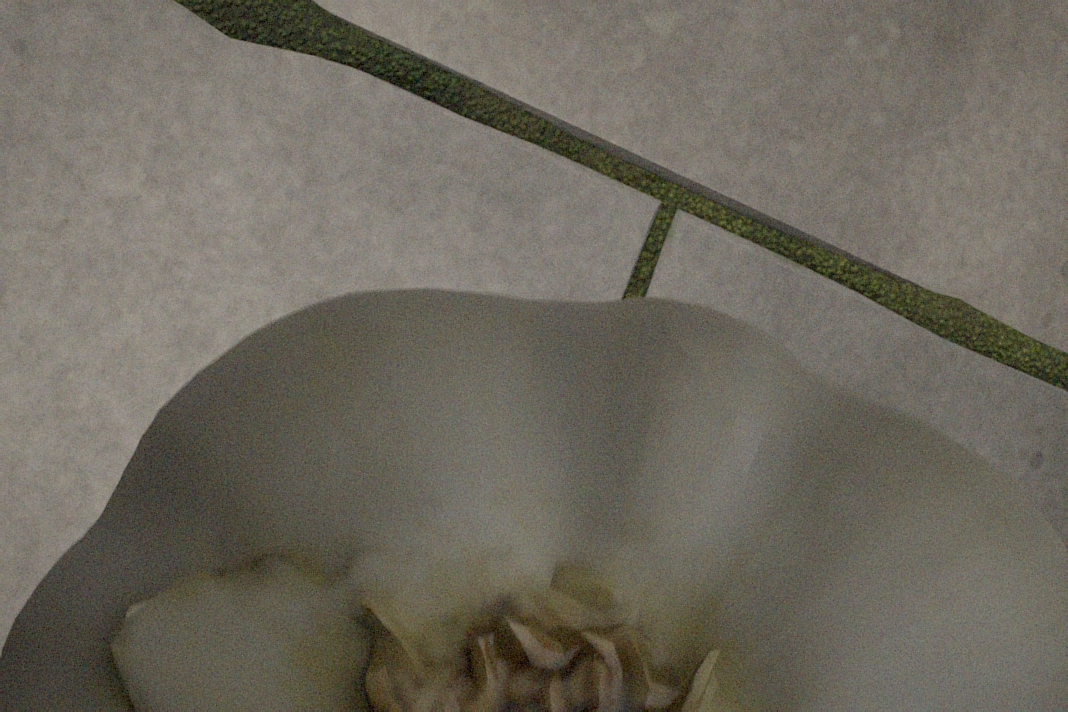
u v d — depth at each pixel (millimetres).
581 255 1064
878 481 109
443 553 106
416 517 107
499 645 105
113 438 984
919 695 106
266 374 111
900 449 111
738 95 1086
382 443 108
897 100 1125
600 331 114
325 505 107
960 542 108
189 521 110
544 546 108
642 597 107
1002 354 1176
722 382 111
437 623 106
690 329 113
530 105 1041
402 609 106
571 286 1065
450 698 104
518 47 1033
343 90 1000
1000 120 1153
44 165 951
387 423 109
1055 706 109
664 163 1076
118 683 107
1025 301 1180
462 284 1041
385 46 1006
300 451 108
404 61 1010
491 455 109
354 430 108
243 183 989
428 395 109
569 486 109
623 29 1054
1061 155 1174
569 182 1055
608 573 107
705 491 108
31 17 938
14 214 949
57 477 977
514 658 105
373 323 112
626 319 114
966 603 107
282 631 106
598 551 107
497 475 108
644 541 107
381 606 105
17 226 950
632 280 1081
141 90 962
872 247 1134
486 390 110
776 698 105
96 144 958
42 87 945
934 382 1163
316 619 106
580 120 1053
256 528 108
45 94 946
